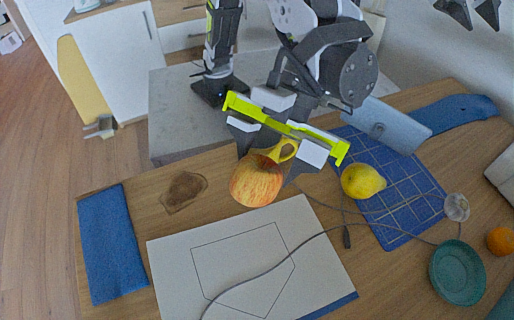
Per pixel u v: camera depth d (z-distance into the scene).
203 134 0.615
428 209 0.401
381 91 0.751
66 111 1.726
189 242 0.369
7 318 0.744
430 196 0.419
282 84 0.285
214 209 0.413
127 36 1.110
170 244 0.365
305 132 0.301
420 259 0.343
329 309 0.301
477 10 0.281
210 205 0.418
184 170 0.465
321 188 0.440
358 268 0.343
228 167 0.470
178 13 1.139
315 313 0.298
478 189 0.427
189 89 0.740
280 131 0.294
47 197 1.209
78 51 1.277
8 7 2.582
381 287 0.320
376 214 0.400
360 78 0.221
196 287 0.323
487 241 0.340
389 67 1.024
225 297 0.315
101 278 0.319
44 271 0.930
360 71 0.216
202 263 0.348
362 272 0.338
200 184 0.445
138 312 0.297
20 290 0.846
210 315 0.298
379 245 0.365
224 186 0.443
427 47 0.795
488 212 0.389
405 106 0.603
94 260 0.339
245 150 0.351
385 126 0.468
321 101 0.289
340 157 0.286
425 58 0.825
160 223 0.393
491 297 0.283
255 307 0.306
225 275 0.337
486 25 0.548
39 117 1.693
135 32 1.115
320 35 0.201
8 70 2.388
